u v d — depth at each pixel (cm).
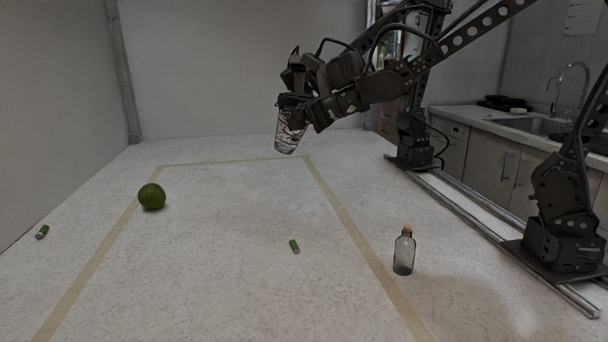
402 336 50.1
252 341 49.6
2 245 72.3
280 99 85.9
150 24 147.2
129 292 60.0
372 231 79.3
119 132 145.3
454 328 51.3
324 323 52.8
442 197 92.1
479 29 55.8
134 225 83.4
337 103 72.8
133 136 156.9
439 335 50.1
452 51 58.6
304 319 53.6
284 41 160.2
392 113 325.6
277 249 72.7
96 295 59.2
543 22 204.7
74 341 49.6
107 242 75.9
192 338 50.2
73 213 89.9
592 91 51.3
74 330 51.6
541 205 58.6
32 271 65.8
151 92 157.4
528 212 161.1
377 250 71.8
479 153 193.4
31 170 84.3
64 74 103.5
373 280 62.5
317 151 141.9
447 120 222.4
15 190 77.9
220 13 150.8
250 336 50.5
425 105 241.9
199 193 101.7
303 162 128.3
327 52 165.7
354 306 56.2
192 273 65.1
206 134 169.3
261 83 165.3
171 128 165.0
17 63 81.6
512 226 79.8
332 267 66.4
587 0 176.0
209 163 128.6
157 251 72.4
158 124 163.2
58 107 98.9
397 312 54.7
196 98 162.1
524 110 204.0
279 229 80.8
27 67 85.5
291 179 111.7
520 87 227.3
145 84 155.6
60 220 86.2
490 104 229.3
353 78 66.4
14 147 78.6
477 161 195.7
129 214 89.0
